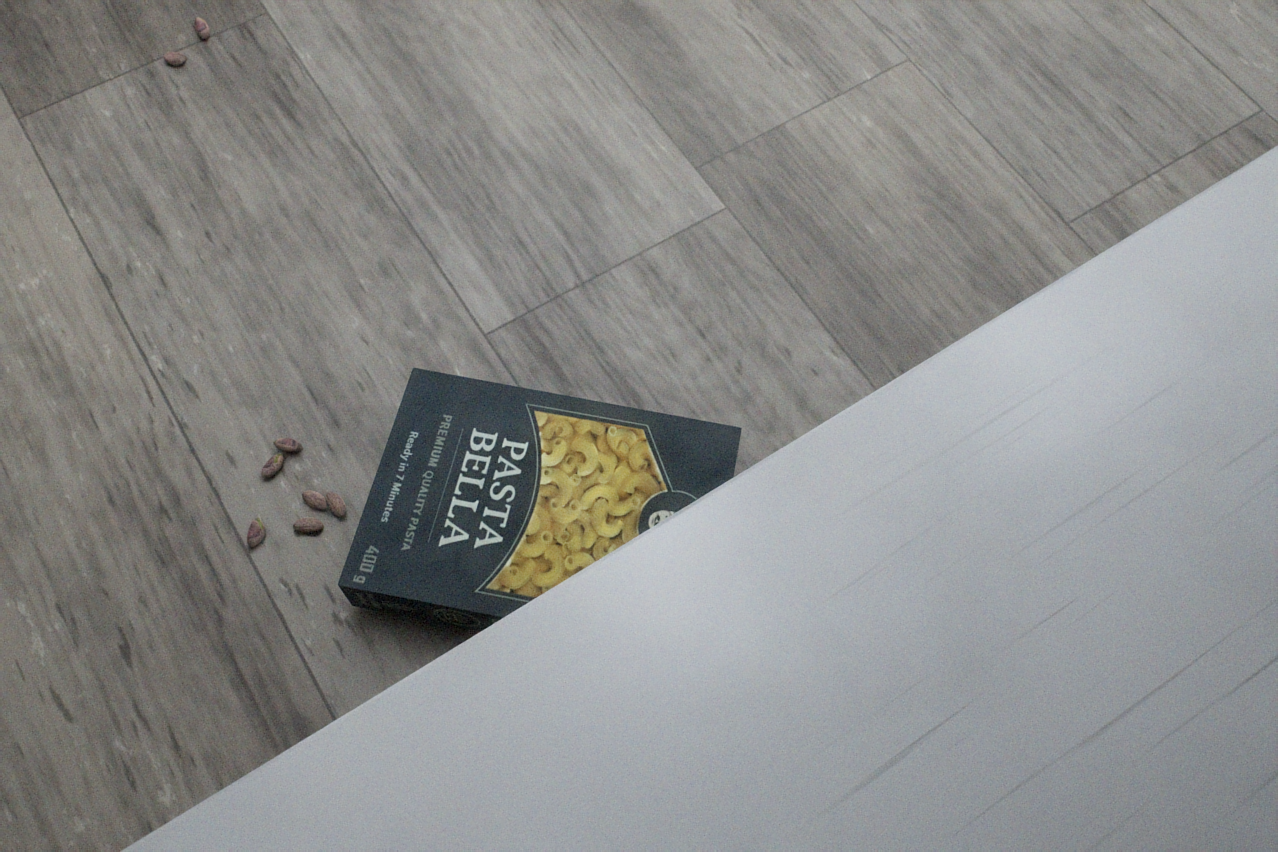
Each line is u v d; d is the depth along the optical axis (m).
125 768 0.532
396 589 0.527
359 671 0.554
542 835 0.302
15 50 0.715
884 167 0.690
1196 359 0.368
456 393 0.580
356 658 0.557
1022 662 0.325
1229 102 0.718
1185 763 0.314
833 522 0.342
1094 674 0.324
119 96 0.701
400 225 0.665
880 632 0.328
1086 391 0.363
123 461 0.598
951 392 0.361
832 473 0.349
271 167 0.681
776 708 0.318
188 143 0.687
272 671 0.553
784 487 0.346
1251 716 0.320
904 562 0.337
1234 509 0.346
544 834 0.302
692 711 0.317
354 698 0.548
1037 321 0.373
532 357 0.630
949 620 0.330
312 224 0.664
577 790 0.307
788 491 0.346
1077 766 0.313
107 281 0.644
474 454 0.563
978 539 0.340
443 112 0.701
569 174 0.683
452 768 0.309
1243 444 0.356
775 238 0.667
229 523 0.585
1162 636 0.329
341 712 0.545
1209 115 0.713
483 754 0.311
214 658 0.555
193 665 0.553
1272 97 0.720
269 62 0.715
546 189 0.678
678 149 0.693
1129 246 0.387
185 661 0.554
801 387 0.625
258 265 0.651
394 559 0.534
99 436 0.604
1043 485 0.348
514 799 0.306
